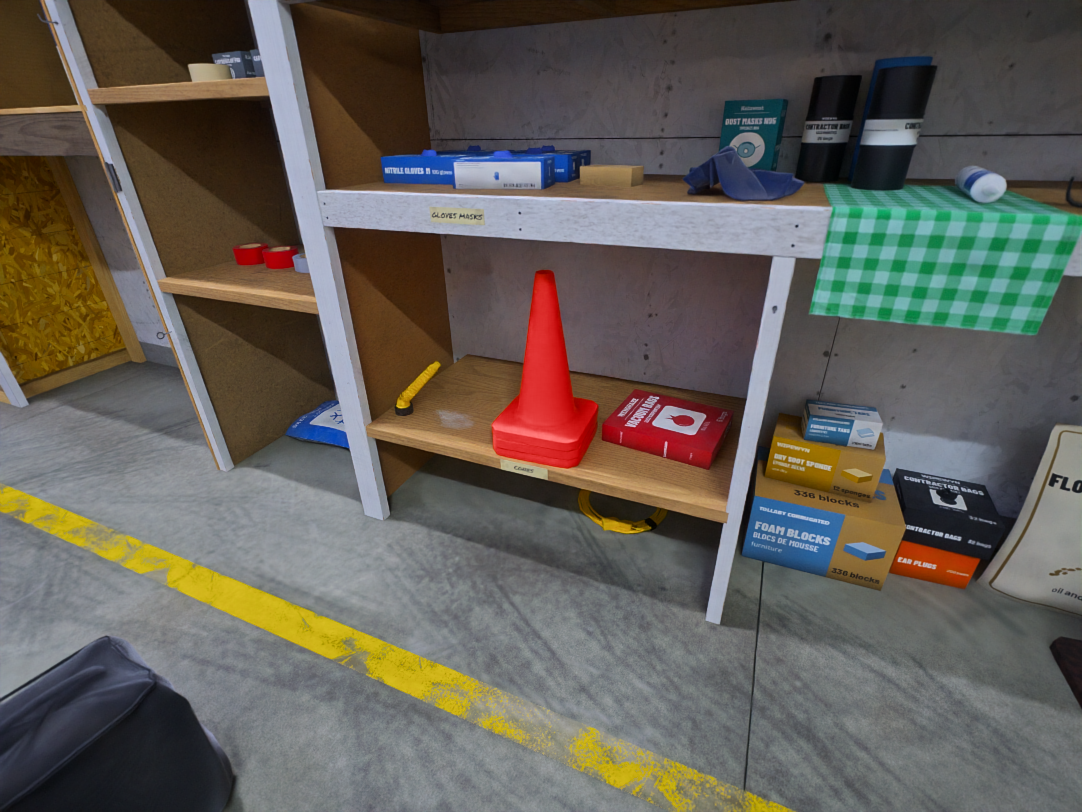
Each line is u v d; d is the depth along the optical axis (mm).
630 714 1270
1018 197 1037
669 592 1597
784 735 1221
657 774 1152
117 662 1001
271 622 1525
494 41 1661
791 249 1000
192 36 1799
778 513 1602
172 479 2160
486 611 1547
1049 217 835
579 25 1549
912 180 1351
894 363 1612
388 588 1630
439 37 1722
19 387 2728
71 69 1536
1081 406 1472
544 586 1626
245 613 1556
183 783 1005
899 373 1619
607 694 1316
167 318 1889
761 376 1130
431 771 1166
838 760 1171
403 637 1473
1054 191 1113
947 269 912
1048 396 1492
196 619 1540
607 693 1318
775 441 1619
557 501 1990
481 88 1741
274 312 2292
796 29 1359
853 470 1546
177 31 1754
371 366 1809
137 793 941
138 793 943
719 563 1394
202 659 1423
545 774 1157
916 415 1653
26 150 1789
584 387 1945
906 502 1548
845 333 1630
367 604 1577
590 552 1751
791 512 1583
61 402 2796
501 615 1533
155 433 2491
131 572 1709
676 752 1192
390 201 1305
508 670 1378
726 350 1800
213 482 2137
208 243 1973
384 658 1416
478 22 1618
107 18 1575
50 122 1677
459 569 1695
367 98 1583
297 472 2188
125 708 912
